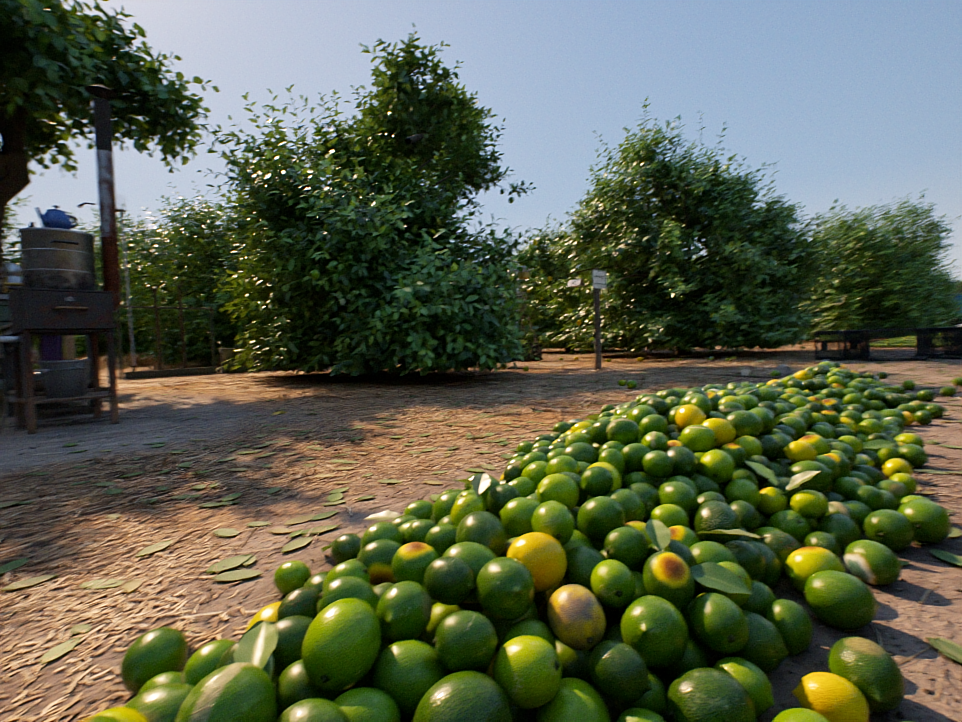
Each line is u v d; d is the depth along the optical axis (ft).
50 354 11.564
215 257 38.897
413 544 2.135
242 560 3.018
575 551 2.153
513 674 1.468
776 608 2.065
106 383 19.687
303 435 7.166
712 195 25.042
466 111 23.959
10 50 14.652
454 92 21.680
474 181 19.862
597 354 19.071
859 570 2.540
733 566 2.060
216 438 7.145
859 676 1.683
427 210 17.054
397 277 13.568
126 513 4.010
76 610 2.541
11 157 18.330
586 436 3.903
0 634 2.328
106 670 2.037
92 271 8.981
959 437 5.819
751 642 1.869
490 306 14.035
